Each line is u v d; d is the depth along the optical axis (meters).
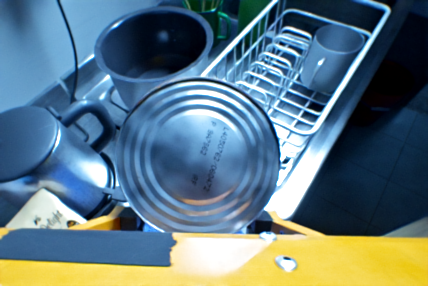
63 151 0.304
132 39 0.503
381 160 1.309
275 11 0.933
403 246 0.076
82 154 0.341
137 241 0.074
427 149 1.320
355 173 1.286
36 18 0.410
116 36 0.472
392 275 0.062
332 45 0.460
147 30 0.503
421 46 1.179
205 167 0.106
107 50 0.458
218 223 0.105
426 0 1.030
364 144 1.359
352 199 1.225
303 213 1.211
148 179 0.105
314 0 0.857
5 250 0.067
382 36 0.564
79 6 0.456
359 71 0.519
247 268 0.063
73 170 0.323
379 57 0.532
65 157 0.308
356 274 0.062
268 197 0.107
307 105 0.469
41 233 0.077
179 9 0.468
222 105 0.109
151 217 0.104
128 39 0.497
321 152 0.437
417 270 0.064
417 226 0.525
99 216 0.390
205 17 0.516
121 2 0.522
